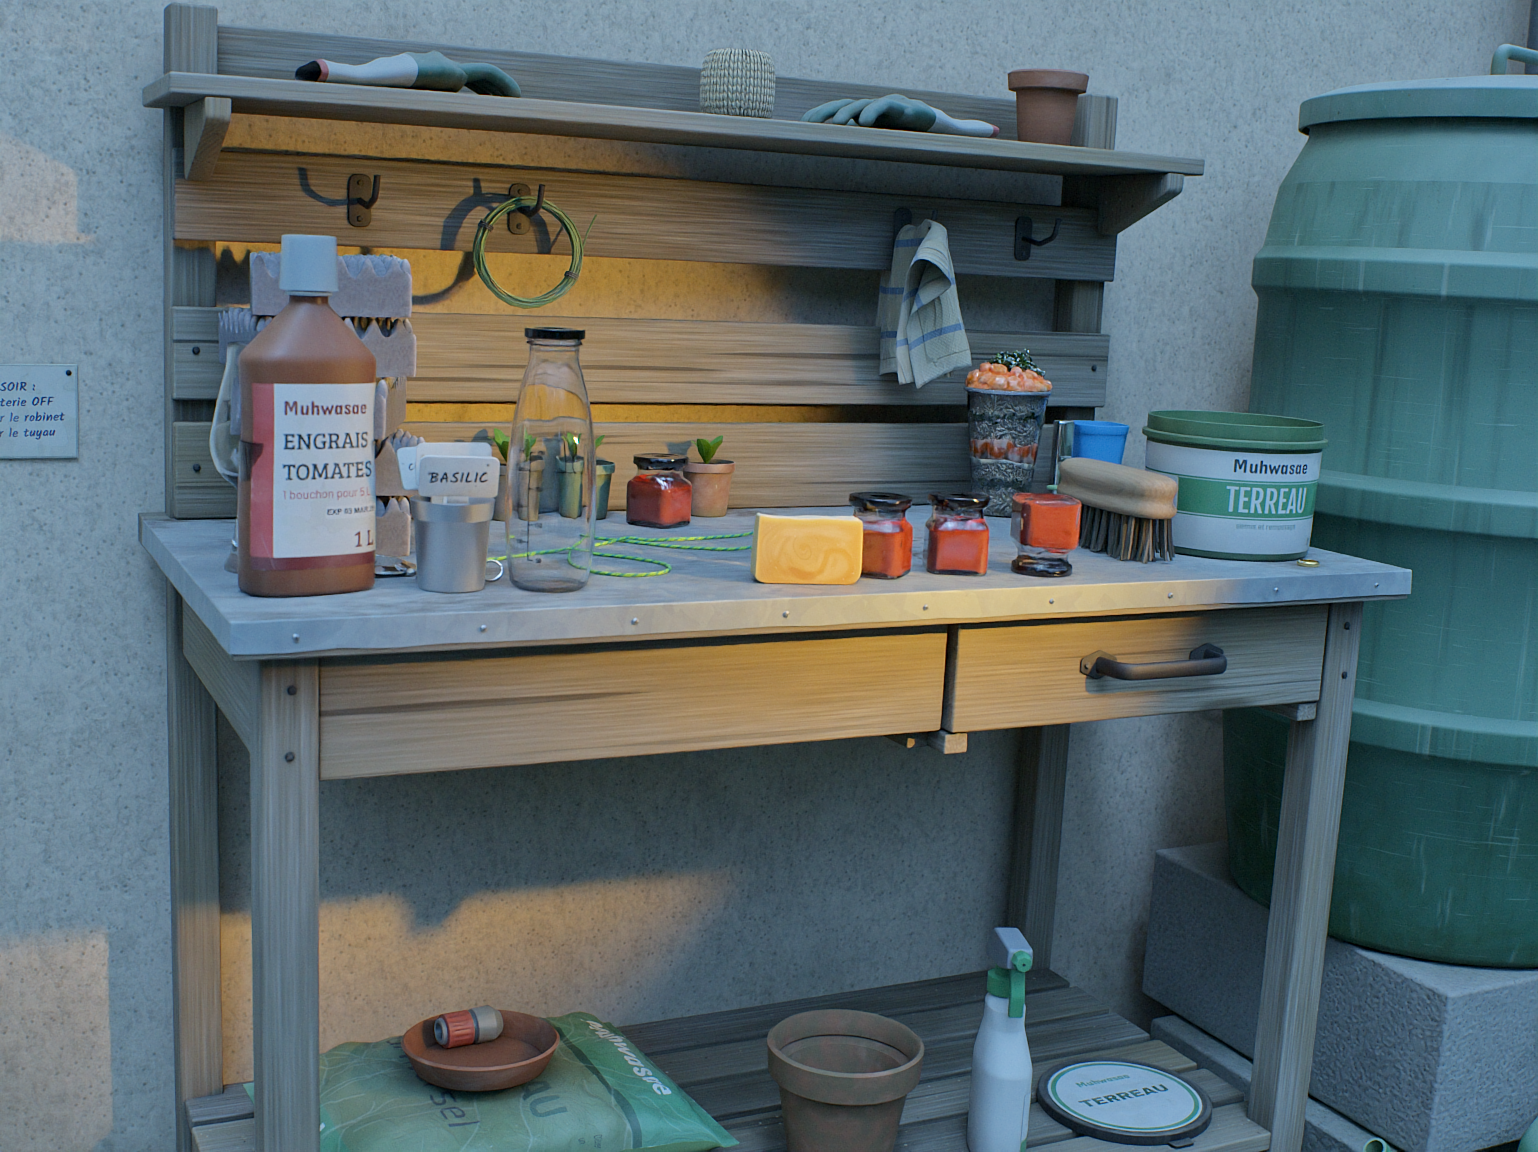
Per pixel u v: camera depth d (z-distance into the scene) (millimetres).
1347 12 2269
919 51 2012
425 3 1763
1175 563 1683
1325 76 2272
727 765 2067
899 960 2224
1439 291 1793
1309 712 1737
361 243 1694
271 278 1459
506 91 1645
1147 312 2214
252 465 1301
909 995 2138
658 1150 1649
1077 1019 2088
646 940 2062
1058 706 1596
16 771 1723
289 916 1320
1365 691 1898
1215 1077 1945
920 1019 2069
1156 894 2286
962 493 1579
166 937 1816
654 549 1627
